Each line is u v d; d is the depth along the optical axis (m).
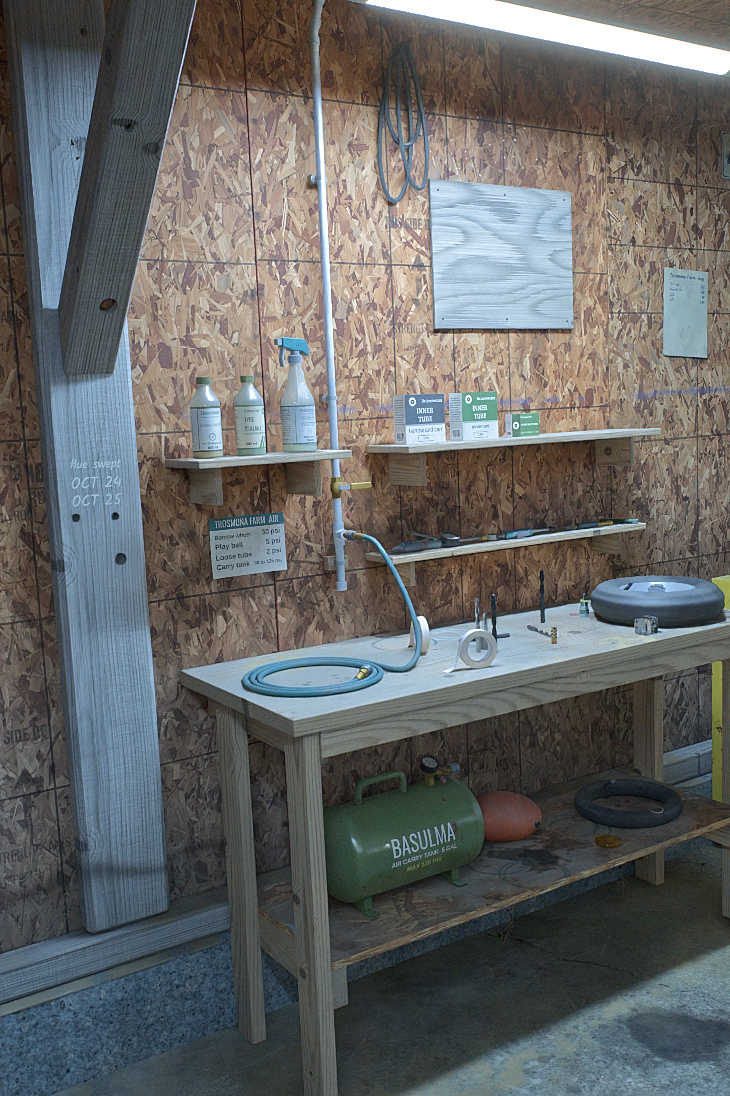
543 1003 2.760
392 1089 2.441
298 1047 2.619
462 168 3.020
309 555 2.862
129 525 2.520
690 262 3.549
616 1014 2.696
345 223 2.832
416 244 2.959
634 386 3.460
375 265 2.894
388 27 2.850
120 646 2.535
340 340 2.855
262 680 2.487
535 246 3.172
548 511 3.309
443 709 2.428
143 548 2.557
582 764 3.485
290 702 2.338
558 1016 2.699
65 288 2.323
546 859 2.802
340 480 2.837
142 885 2.619
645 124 3.385
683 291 3.543
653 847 2.859
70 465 2.433
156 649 2.650
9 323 2.392
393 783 3.079
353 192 2.837
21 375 2.416
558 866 2.757
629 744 3.595
